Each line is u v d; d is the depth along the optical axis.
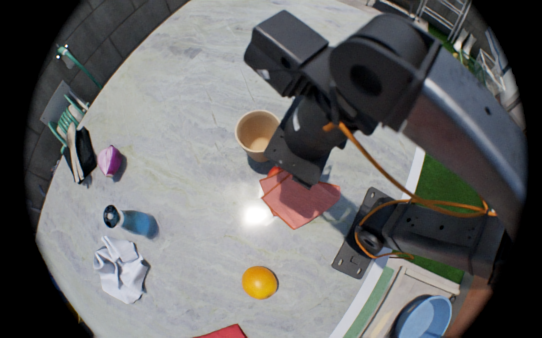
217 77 0.585
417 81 0.098
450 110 0.093
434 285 1.083
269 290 0.369
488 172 0.088
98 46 0.760
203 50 0.622
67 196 0.480
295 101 0.303
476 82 0.097
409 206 0.291
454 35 1.715
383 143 0.519
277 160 0.272
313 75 0.177
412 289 1.122
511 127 0.084
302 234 0.459
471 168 0.100
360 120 0.193
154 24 1.024
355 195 0.482
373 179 0.492
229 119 0.542
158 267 0.433
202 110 0.552
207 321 0.396
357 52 0.118
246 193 0.487
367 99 0.143
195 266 0.437
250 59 0.210
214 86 0.575
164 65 0.610
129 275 0.414
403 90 0.113
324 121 0.203
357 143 0.191
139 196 0.485
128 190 0.489
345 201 0.478
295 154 0.279
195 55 0.616
